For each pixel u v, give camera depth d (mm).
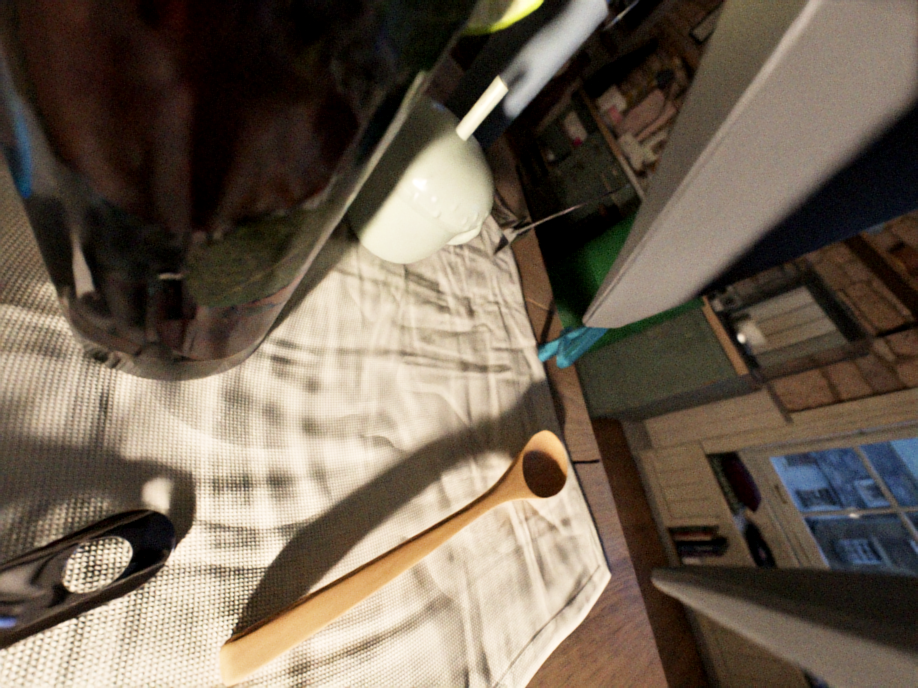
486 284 306
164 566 96
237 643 95
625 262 74
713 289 81
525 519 209
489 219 377
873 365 1631
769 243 69
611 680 203
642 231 69
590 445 316
